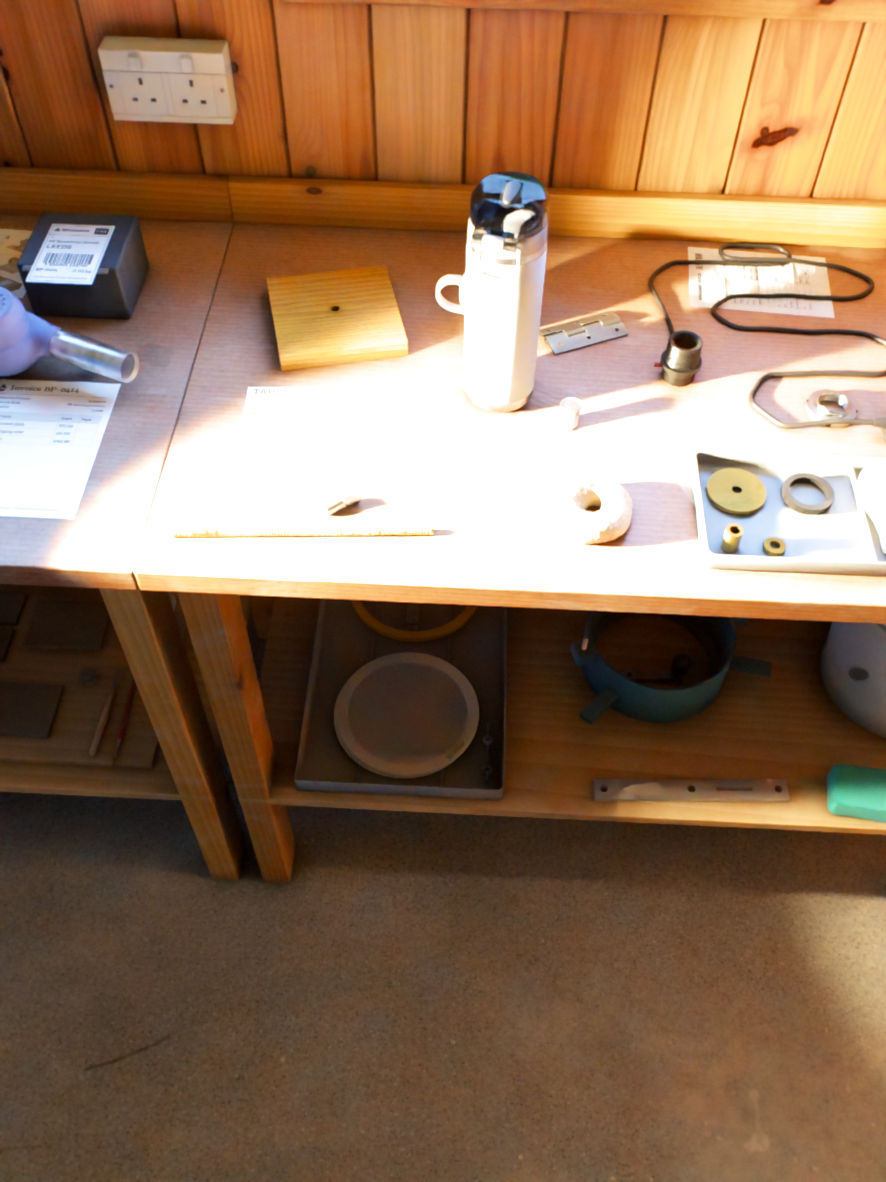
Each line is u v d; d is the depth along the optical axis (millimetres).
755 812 1538
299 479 1154
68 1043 1620
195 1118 1559
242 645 1307
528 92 1301
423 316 1327
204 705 1635
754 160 1356
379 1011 1655
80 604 1718
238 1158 1528
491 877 1790
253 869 1793
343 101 1321
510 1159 1532
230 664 1270
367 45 1266
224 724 1381
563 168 1377
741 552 1096
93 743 1567
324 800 1541
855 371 1267
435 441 1193
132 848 1813
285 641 1710
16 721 1592
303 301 1306
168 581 1084
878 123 1311
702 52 1254
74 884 1773
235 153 1382
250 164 1393
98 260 1262
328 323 1281
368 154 1374
